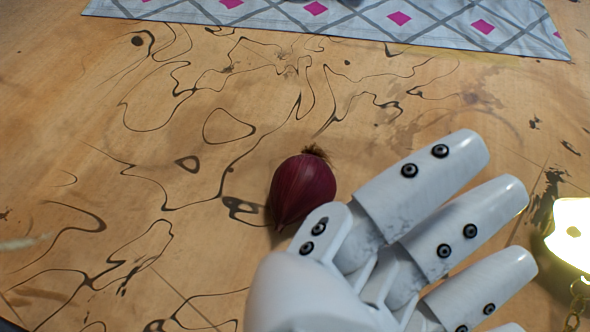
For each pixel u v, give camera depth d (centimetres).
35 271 16.5
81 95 22.6
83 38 25.7
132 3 28.1
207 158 20.4
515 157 21.4
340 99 23.4
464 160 8.2
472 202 9.4
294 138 21.5
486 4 30.3
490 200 9.3
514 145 21.9
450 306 9.9
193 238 17.7
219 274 16.8
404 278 9.4
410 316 9.5
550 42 27.8
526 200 9.4
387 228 8.3
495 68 25.9
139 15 27.3
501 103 23.9
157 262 17.0
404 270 9.3
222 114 22.3
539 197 19.9
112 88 23.1
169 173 19.8
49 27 26.3
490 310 9.9
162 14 27.5
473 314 9.9
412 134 22.1
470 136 8.3
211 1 28.7
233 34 26.6
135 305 15.9
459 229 9.2
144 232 17.8
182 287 16.4
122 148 20.5
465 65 25.9
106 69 24.0
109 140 20.8
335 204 8.7
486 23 28.7
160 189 19.2
